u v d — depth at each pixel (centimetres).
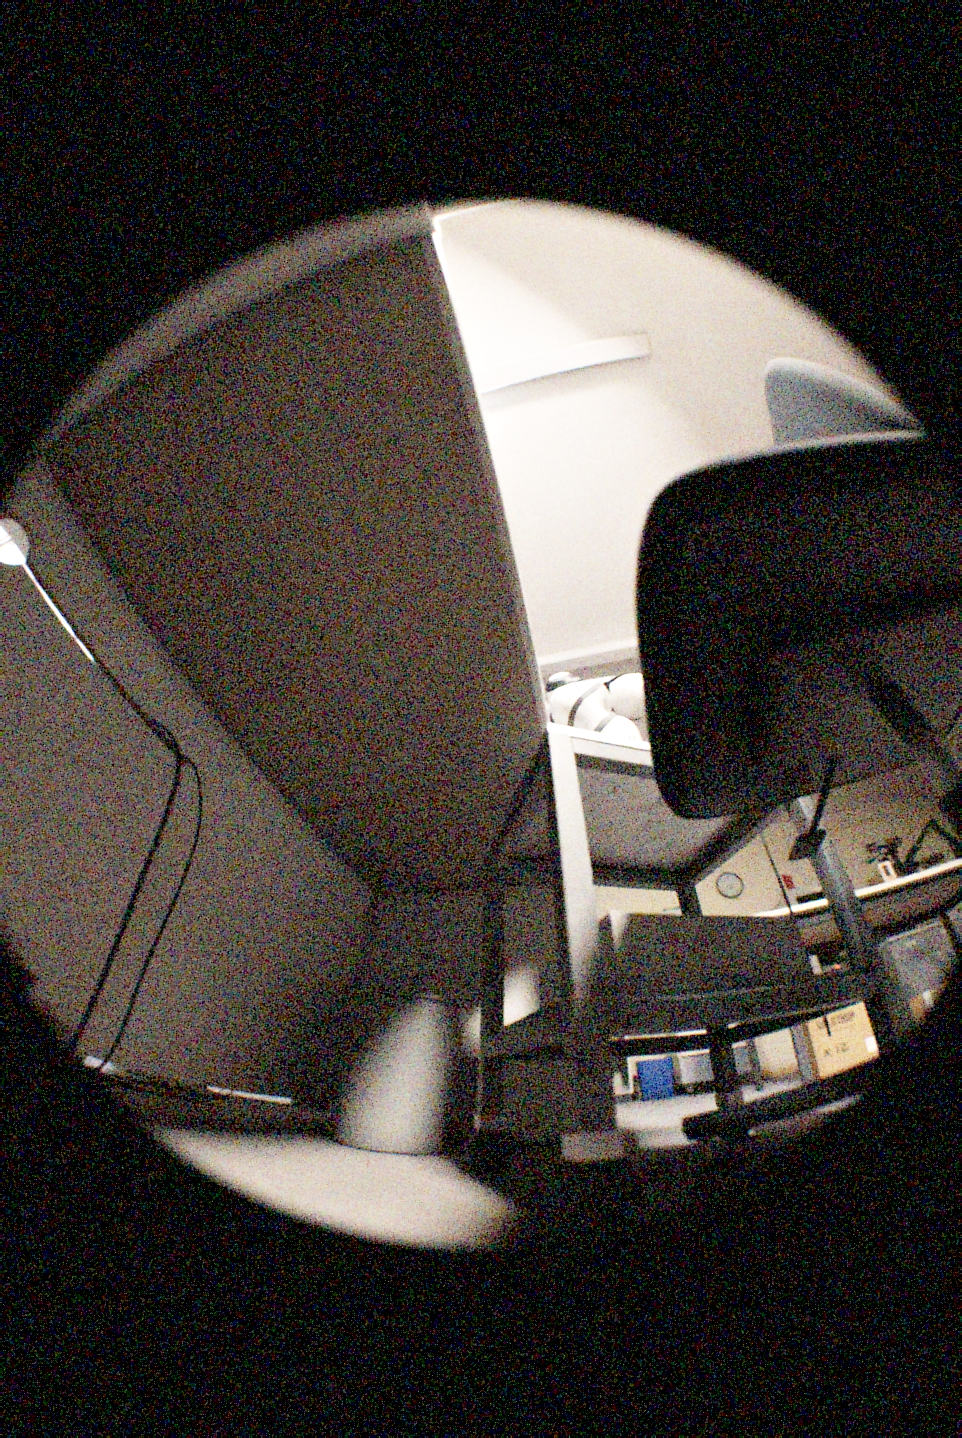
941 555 24.9
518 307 155.3
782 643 30.5
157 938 43.3
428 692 71.5
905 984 243.3
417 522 51.7
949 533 23.5
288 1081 71.5
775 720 35.4
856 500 23.8
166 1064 47.6
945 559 25.0
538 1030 39.6
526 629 62.8
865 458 22.2
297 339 36.0
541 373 169.9
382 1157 50.2
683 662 35.0
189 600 59.4
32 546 41.5
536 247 134.3
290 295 32.4
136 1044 44.3
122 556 53.4
